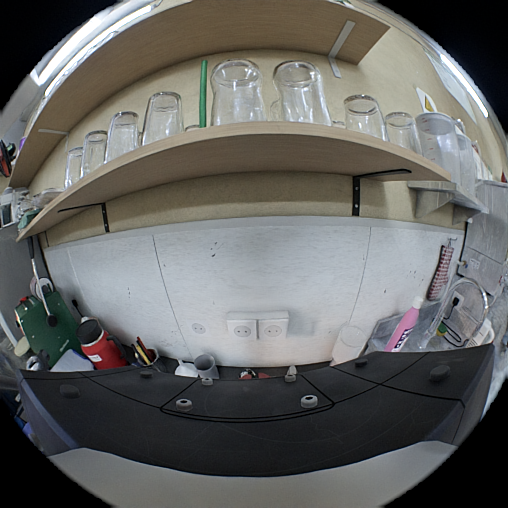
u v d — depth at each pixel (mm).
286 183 353
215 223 384
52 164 316
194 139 136
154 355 522
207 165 249
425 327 406
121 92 243
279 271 416
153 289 467
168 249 415
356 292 425
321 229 372
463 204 199
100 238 420
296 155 207
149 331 546
